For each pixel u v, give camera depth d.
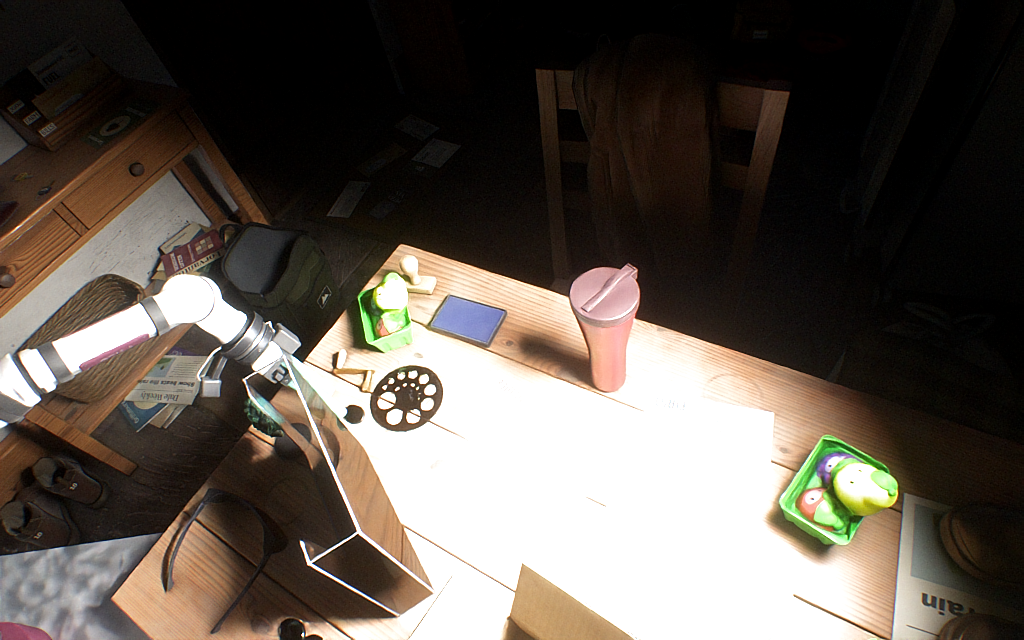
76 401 1.728
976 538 0.571
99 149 1.465
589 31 2.804
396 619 0.687
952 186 1.265
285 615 0.716
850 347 1.144
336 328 0.987
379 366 0.920
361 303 0.949
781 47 2.466
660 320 1.213
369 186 2.445
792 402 0.747
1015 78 1.053
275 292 1.727
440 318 0.938
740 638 0.603
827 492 0.620
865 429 0.706
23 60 1.515
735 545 0.659
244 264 1.796
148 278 2.023
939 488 0.649
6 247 1.332
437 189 2.350
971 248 1.373
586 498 0.729
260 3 2.079
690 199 0.947
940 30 1.097
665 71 0.834
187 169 1.950
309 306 1.866
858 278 1.703
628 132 0.874
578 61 2.714
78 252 1.795
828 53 2.309
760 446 0.720
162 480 1.777
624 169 0.947
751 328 1.679
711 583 0.640
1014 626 0.530
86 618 0.833
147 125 1.507
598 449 0.763
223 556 0.780
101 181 1.467
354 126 2.705
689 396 0.782
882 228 1.590
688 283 1.818
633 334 0.859
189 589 0.761
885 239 1.606
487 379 0.864
